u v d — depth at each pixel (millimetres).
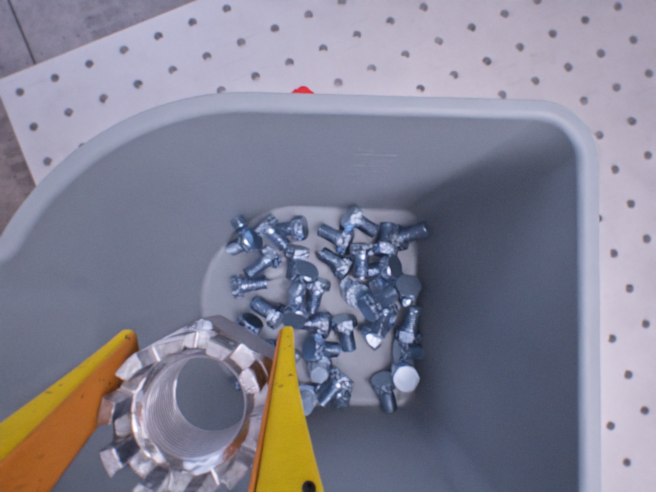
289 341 105
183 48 454
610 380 443
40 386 217
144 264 300
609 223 451
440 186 330
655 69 460
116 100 450
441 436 346
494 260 266
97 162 187
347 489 280
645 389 443
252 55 454
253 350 103
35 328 216
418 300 430
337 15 458
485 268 278
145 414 100
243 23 456
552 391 202
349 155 252
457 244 329
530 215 226
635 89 458
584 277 184
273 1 457
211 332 102
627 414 441
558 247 201
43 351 220
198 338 102
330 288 417
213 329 103
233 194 330
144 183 231
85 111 449
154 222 279
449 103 186
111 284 266
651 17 462
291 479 60
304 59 455
